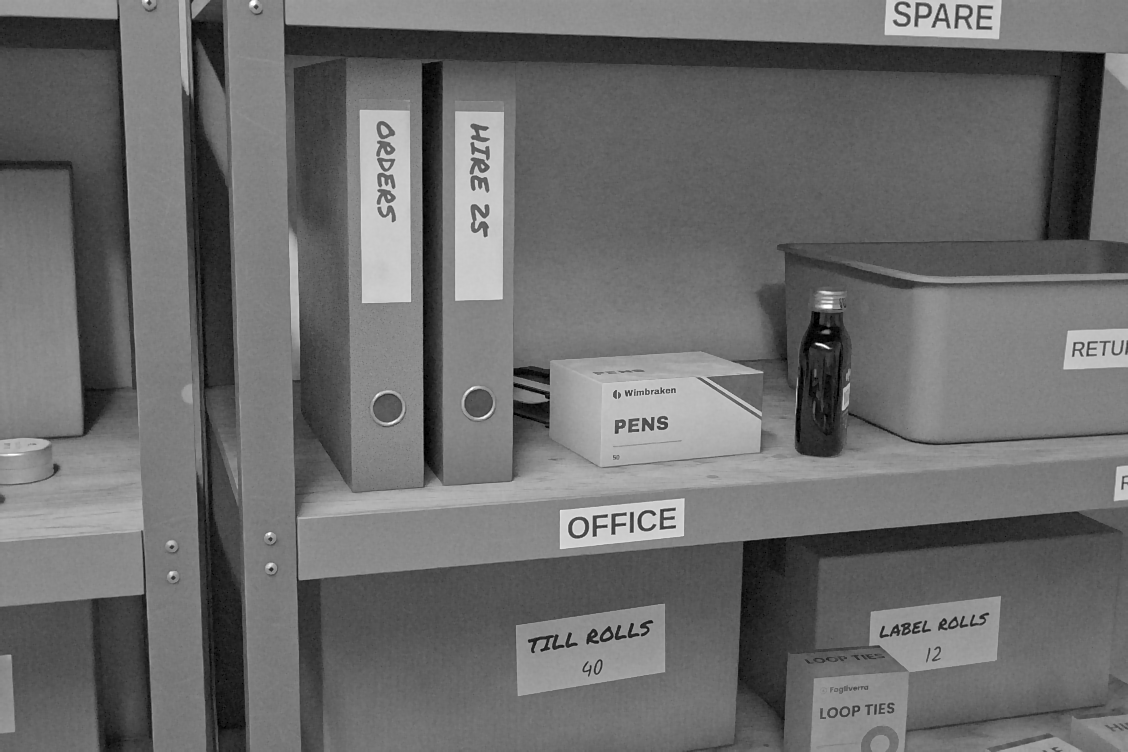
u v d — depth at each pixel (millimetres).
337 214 1028
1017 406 1209
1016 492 1140
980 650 1506
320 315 1137
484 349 1034
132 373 1385
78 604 1251
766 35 995
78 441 1168
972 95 1640
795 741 1370
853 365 1294
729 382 1139
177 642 946
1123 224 1742
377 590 1295
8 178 1125
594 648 1383
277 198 910
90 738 1278
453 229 1010
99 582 920
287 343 930
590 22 952
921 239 1655
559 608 1362
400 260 1002
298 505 989
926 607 1475
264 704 973
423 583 1309
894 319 1212
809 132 1583
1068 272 1534
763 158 1571
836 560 1431
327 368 1114
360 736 1317
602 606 1377
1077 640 1544
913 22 1029
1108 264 1526
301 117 1192
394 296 1005
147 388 907
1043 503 1151
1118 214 1737
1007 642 1516
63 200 1141
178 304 903
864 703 1335
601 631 1382
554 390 1186
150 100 874
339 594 1283
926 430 1196
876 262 1467
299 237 1241
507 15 933
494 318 1032
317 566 965
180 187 890
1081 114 1673
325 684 1296
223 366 1412
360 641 1299
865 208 1624
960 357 1181
